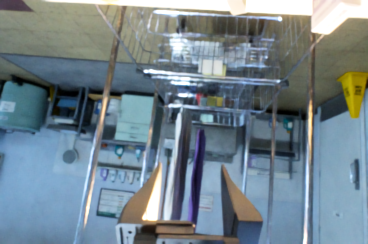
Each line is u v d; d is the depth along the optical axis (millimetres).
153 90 3824
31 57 3033
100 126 858
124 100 3889
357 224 2513
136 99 3878
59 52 2789
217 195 4068
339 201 2889
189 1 447
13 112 3791
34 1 1890
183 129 1316
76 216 4155
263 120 4276
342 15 302
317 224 3376
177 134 1215
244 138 4197
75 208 4184
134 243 175
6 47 2816
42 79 3898
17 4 1954
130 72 3164
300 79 2785
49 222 4165
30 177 4350
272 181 1338
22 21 2205
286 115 3862
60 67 3269
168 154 4144
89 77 3546
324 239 3153
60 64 3160
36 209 4226
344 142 2903
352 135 2753
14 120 3782
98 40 2401
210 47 1414
